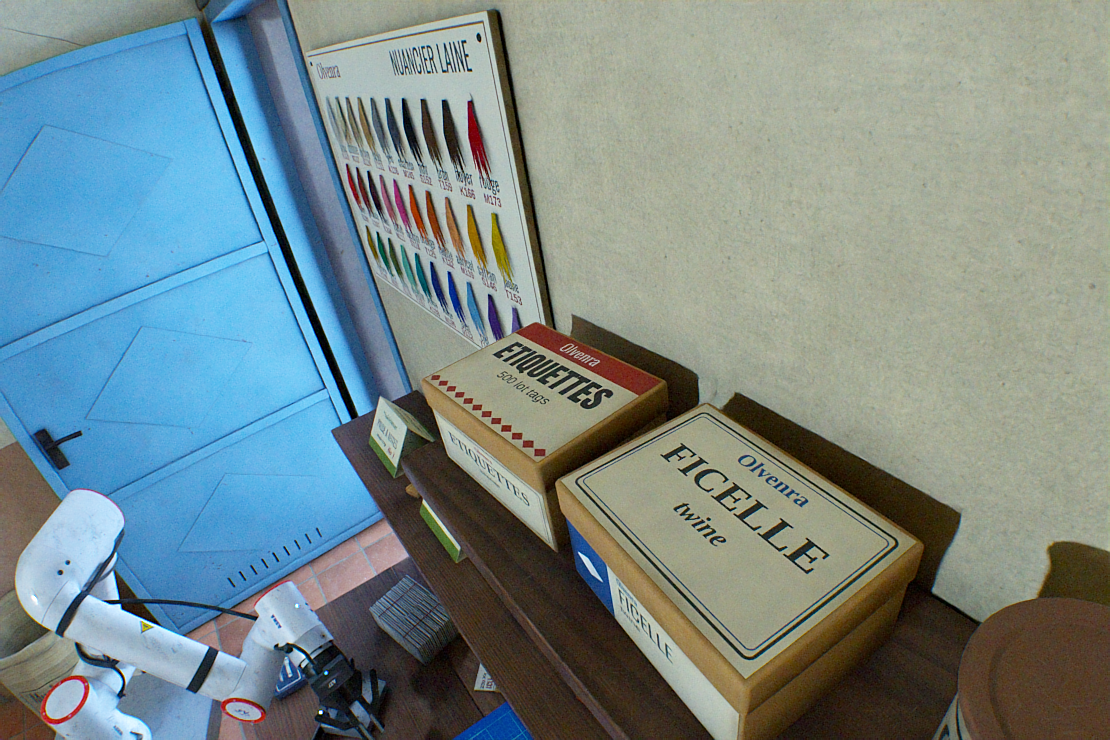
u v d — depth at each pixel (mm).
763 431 425
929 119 246
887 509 358
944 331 282
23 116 1454
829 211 308
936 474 318
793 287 350
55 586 859
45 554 873
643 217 436
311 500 2468
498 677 706
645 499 340
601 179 457
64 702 1036
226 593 2359
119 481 1960
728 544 305
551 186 520
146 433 1970
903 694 302
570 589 398
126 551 2047
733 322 404
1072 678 192
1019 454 272
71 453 1831
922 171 259
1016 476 278
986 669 203
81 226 1648
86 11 1540
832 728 295
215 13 1515
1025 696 192
